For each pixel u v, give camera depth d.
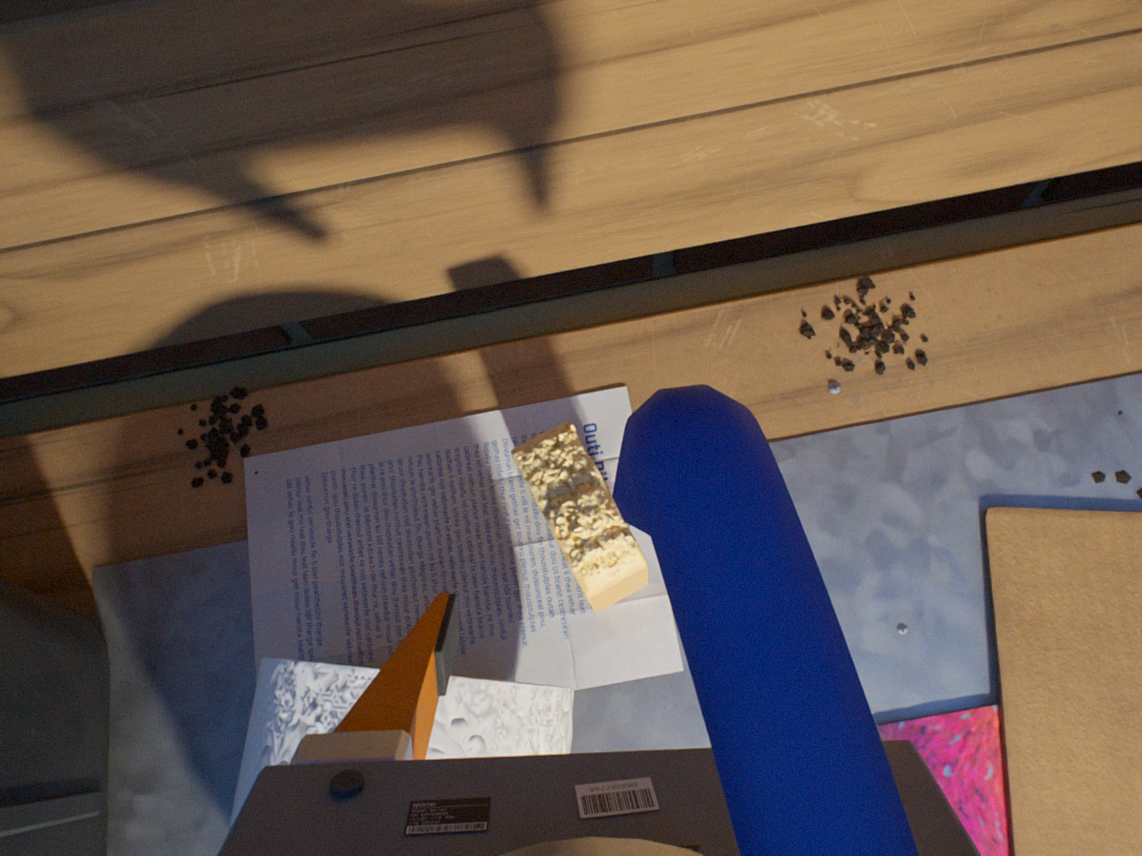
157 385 0.454
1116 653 0.355
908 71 0.326
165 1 0.242
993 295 0.411
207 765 0.374
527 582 0.386
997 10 0.303
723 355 0.412
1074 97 0.361
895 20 0.299
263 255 0.369
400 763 0.168
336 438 0.414
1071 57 0.335
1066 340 0.402
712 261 0.532
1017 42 0.321
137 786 0.373
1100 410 0.390
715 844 0.145
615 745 0.364
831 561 0.379
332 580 0.393
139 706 0.383
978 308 0.409
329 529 0.400
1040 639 0.359
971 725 0.353
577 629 0.379
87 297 0.377
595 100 0.312
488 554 0.391
